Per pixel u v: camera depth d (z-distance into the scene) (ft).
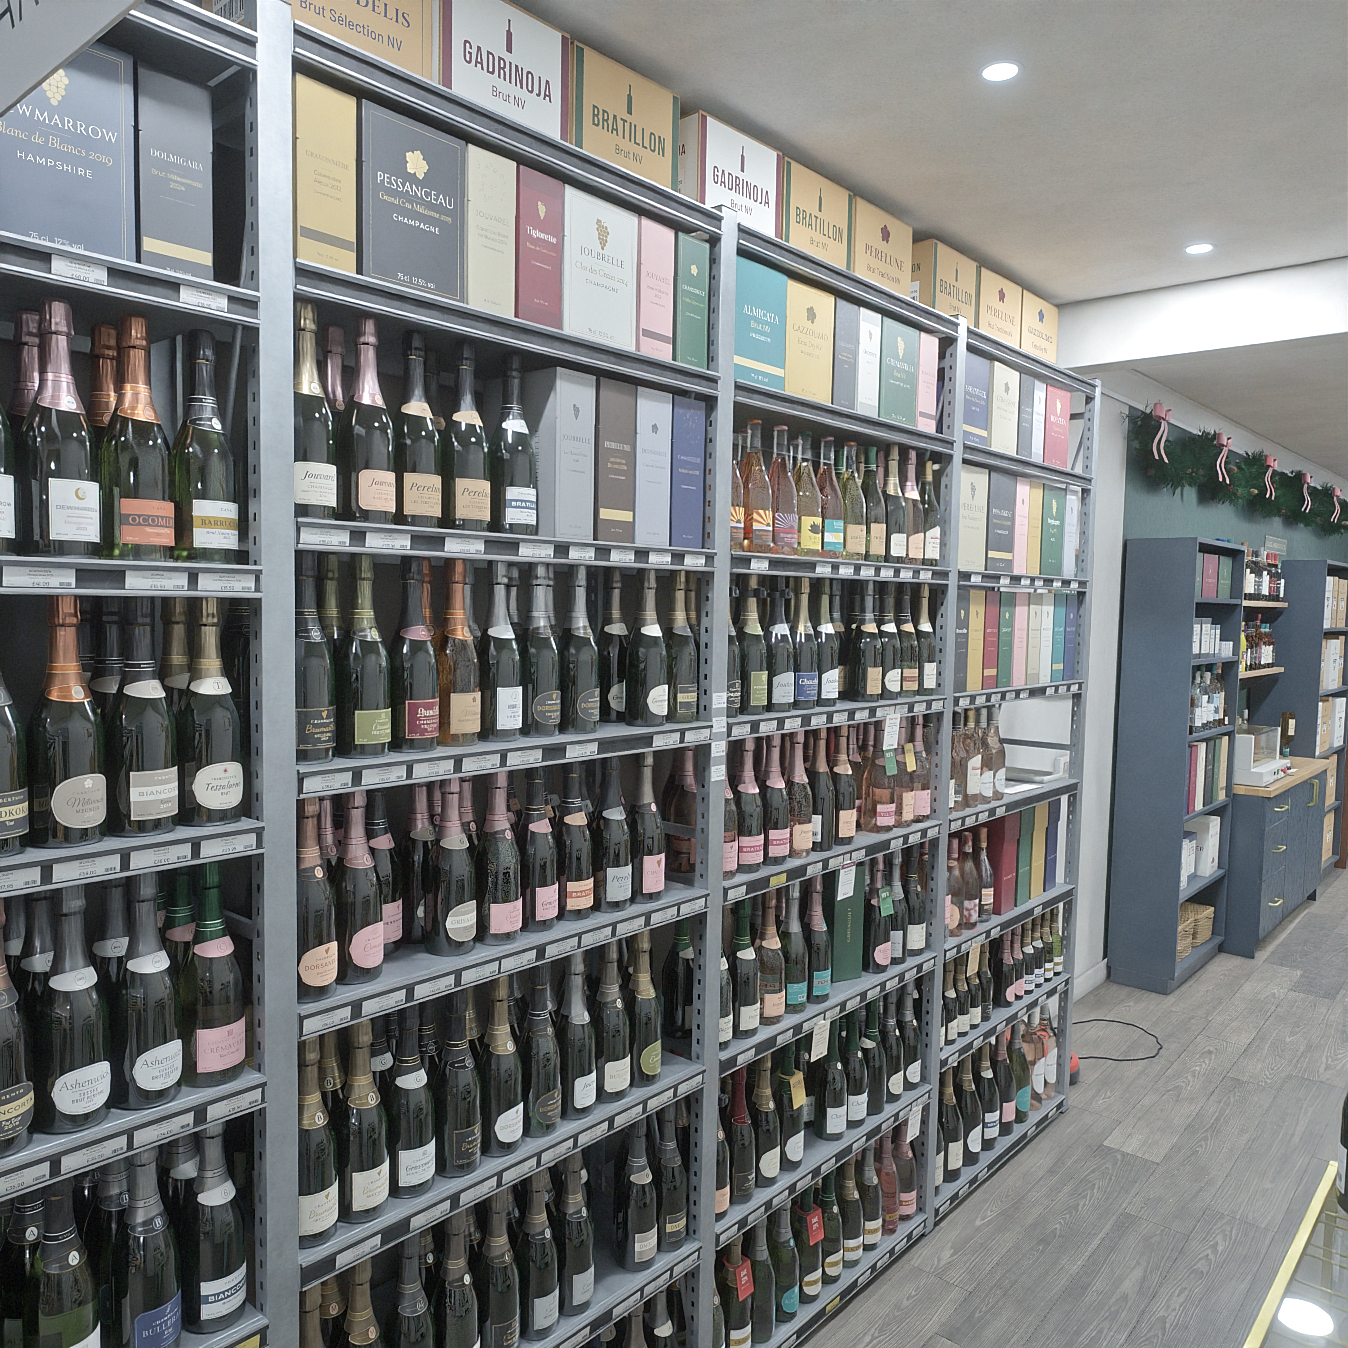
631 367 6.642
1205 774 17.912
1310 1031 15.695
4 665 5.347
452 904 6.008
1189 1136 12.488
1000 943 11.805
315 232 5.075
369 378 5.428
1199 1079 14.015
